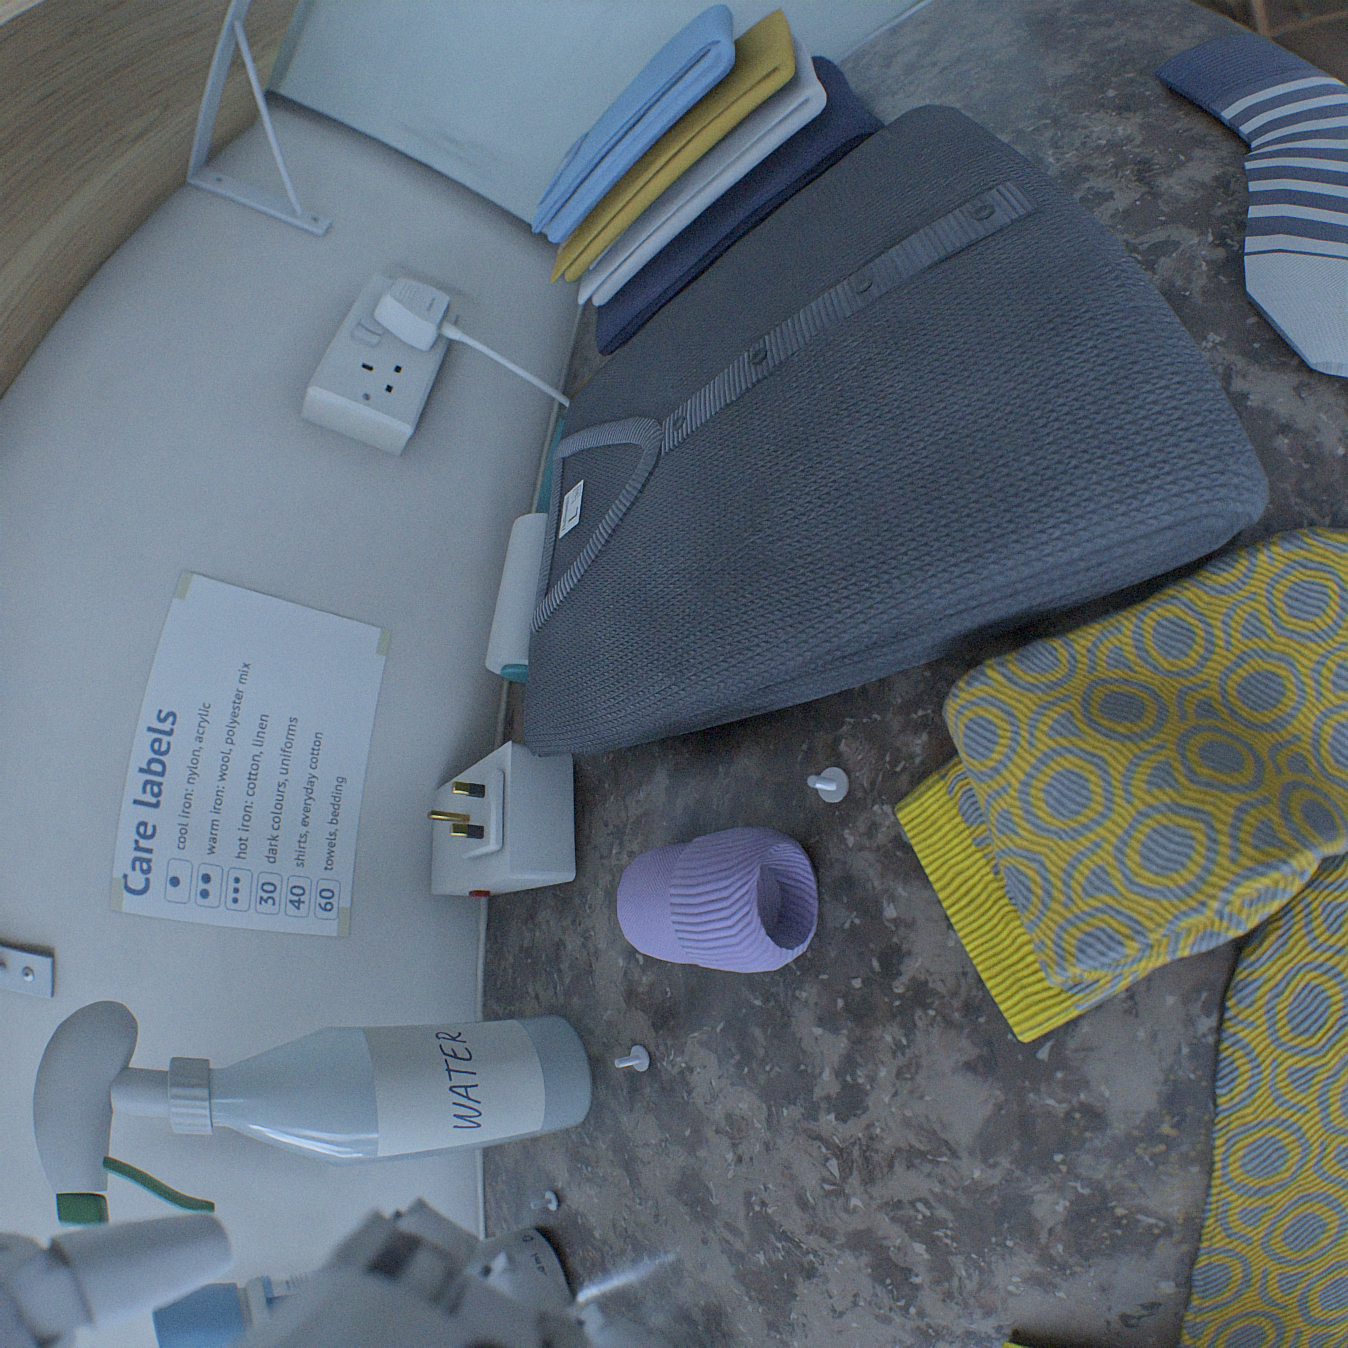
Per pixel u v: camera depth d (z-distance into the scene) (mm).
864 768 181
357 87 313
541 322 515
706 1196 175
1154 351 93
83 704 212
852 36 295
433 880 334
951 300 138
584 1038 254
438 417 415
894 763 173
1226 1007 83
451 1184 288
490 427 451
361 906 309
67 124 91
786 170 241
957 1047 132
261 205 301
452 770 375
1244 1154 65
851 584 152
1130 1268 72
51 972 163
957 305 137
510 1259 70
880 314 158
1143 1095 92
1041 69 160
